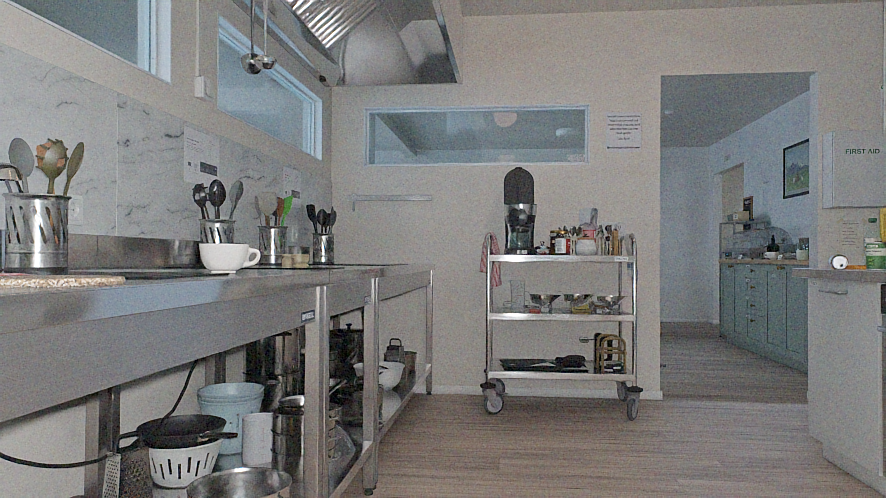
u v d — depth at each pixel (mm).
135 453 1716
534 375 3703
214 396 2266
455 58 3643
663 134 8407
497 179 4303
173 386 2373
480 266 3883
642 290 4207
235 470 1712
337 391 3028
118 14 4358
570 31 4269
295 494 1914
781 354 5502
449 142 9050
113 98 1998
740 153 8041
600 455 2989
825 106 4114
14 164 1554
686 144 9135
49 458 1747
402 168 4364
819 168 4113
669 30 4210
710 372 5201
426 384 4264
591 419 3653
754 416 3759
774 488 2584
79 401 1863
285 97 6561
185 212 2434
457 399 4145
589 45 4256
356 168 4394
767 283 5818
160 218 2263
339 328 4099
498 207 4300
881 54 4087
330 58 3827
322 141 4206
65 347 780
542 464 2852
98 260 1892
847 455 2660
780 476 2727
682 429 3457
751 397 4274
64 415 1802
